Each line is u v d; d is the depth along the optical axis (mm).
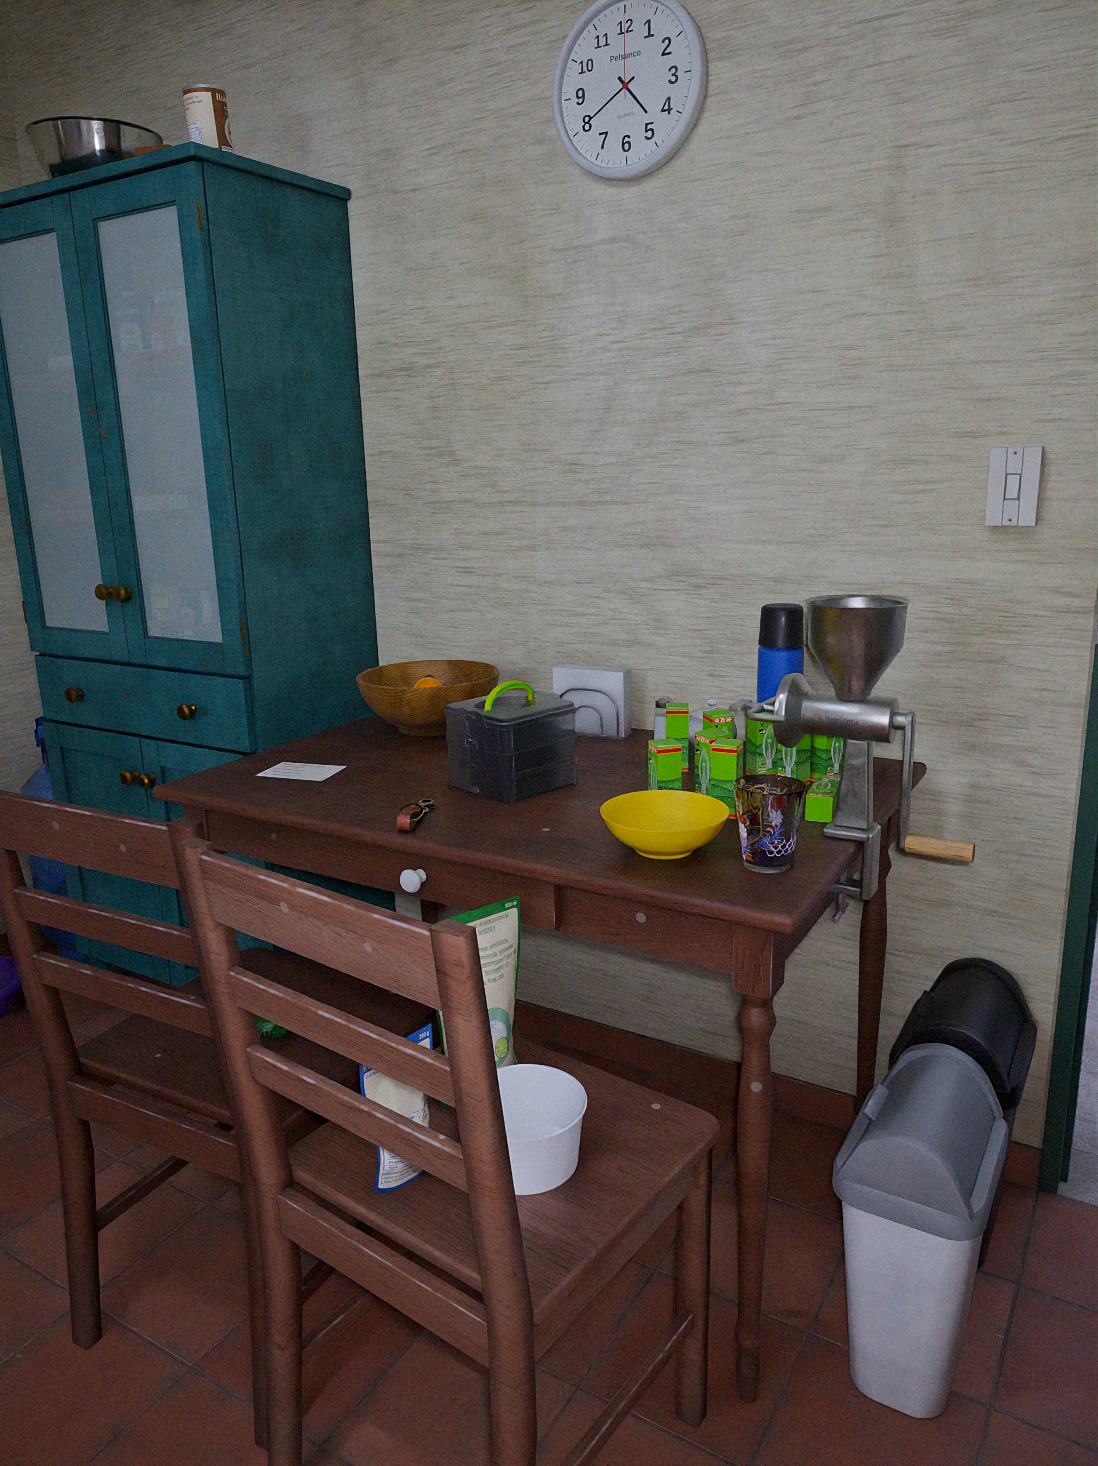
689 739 1824
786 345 1713
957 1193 1254
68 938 2672
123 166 1851
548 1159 1167
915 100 1537
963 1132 1346
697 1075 2128
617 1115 1315
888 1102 1402
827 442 1714
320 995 1635
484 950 1328
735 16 1640
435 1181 1203
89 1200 1512
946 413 1611
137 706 2199
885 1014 1890
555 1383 1458
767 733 1653
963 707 1697
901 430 1650
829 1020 1951
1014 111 1476
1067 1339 1506
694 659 1928
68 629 2271
